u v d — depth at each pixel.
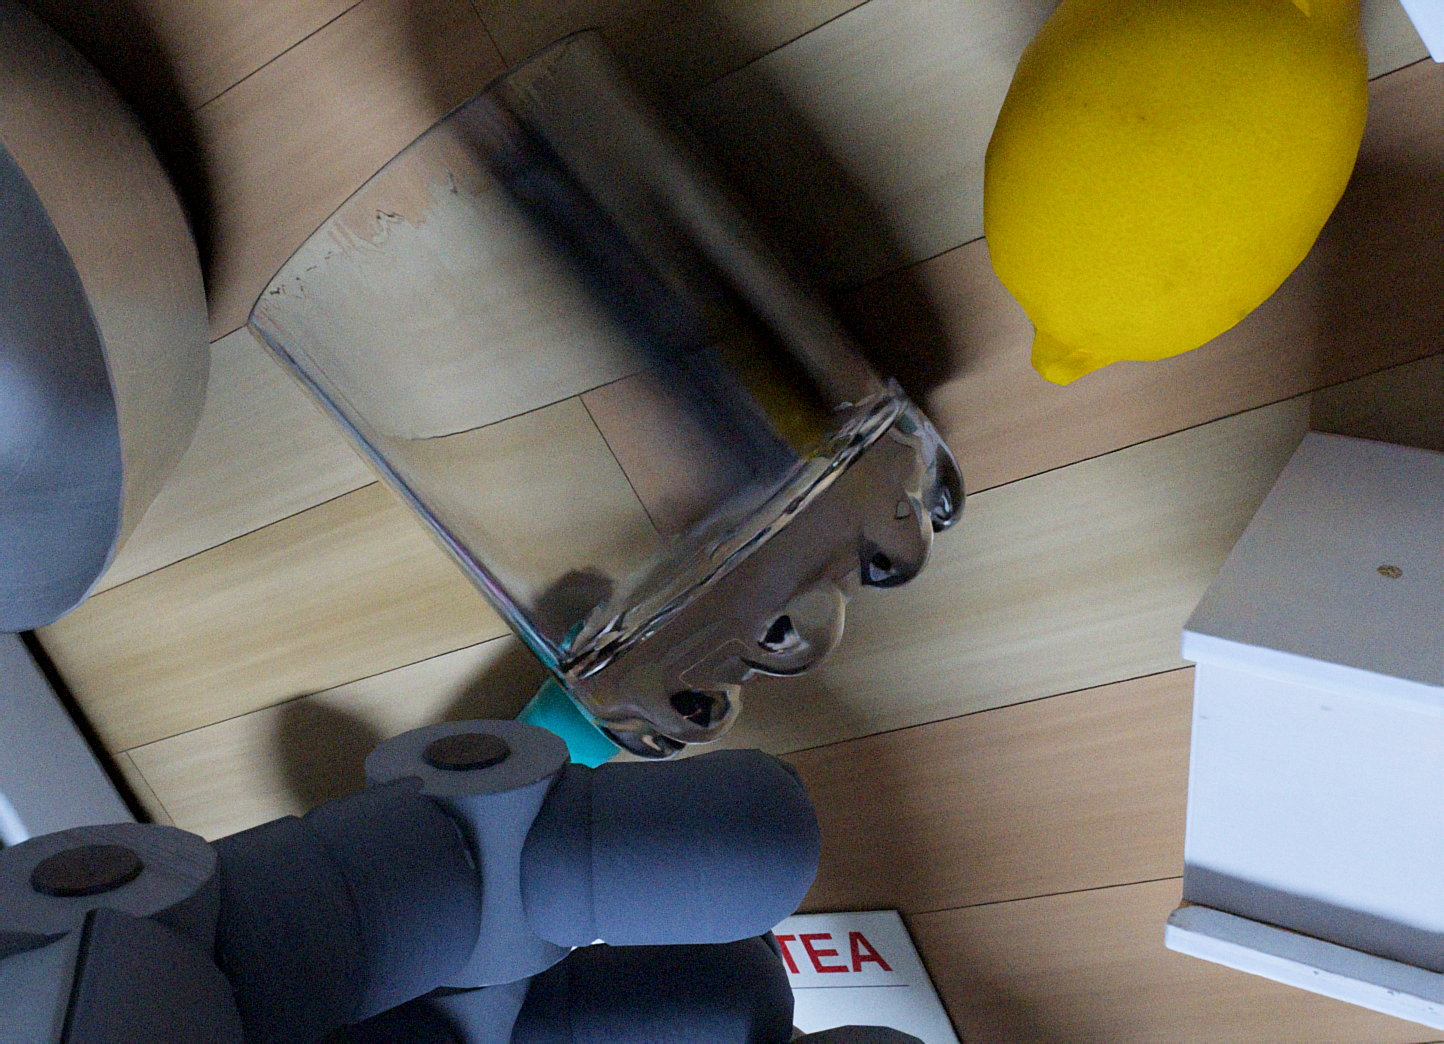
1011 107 0.274
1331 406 0.314
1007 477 0.351
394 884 0.134
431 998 0.150
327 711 0.483
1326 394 0.313
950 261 0.335
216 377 0.443
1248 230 0.263
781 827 0.143
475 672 0.448
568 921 0.143
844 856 0.418
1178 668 0.353
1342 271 0.302
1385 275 0.299
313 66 0.384
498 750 0.145
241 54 0.392
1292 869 0.292
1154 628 0.351
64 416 0.460
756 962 0.155
